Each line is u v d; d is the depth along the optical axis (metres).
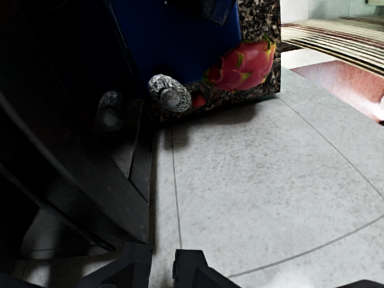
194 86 0.328
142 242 0.132
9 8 0.052
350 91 1.476
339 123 0.269
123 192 0.127
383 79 1.434
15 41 0.056
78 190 0.083
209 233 0.190
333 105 0.310
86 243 0.119
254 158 0.259
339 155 0.222
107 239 0.121
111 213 0.103
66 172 0.076
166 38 0.266
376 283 0.051
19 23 0.058
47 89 0.074
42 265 0.186
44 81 0.073
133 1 0.224
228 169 0.255
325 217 0.167
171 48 0.278
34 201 0.081
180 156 0.300
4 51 0.051
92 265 0.181
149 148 0.227
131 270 0.068
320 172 0.211
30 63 0.064
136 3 0.226
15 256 0.089
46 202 0.087
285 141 0.270
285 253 0.153
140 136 0.204
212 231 0.191
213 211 0.210
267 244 0.165
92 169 0.098
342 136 0.246
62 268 0.181
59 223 0.097
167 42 0.271
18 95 0.056
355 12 1.010
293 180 0.214
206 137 0.323
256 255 0.160
